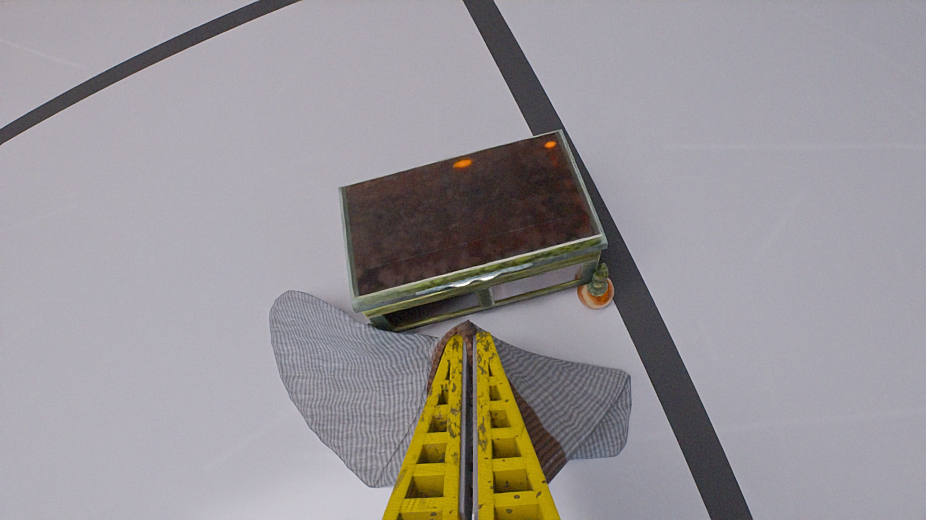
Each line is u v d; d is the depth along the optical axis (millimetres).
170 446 256
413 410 248
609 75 305
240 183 307
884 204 259
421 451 127
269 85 330
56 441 263
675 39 310
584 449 228
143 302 287
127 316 285
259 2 360
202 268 290
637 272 262
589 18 322
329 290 277
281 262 286
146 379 270
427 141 302
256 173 308
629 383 239
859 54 294
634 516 224
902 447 216
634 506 225
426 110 310
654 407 239
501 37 323
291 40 342
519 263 207
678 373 243
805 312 245
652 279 260
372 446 244
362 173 299
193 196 308
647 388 243
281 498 242
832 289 247
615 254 267
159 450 256
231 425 257
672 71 302
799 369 236
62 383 275
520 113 302
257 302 279
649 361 247
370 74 324
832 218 260
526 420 177
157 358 274
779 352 240
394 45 330
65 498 251
